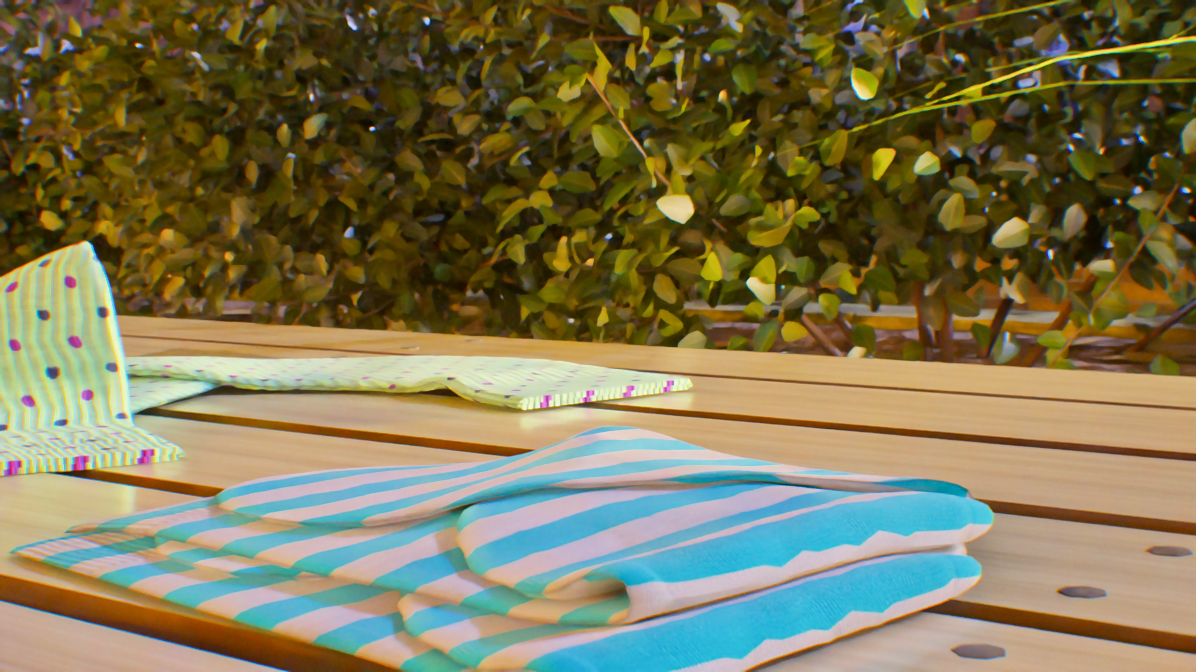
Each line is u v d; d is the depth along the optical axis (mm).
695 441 470
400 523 328
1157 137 1370
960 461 429
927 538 299
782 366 648
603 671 230
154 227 1681
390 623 274
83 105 1743
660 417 518
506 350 730
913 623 276
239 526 333
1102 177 1333
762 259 1157
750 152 1332
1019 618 284
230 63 1683
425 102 1698
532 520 308
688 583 254
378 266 1495
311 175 1649
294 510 335
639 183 1319
